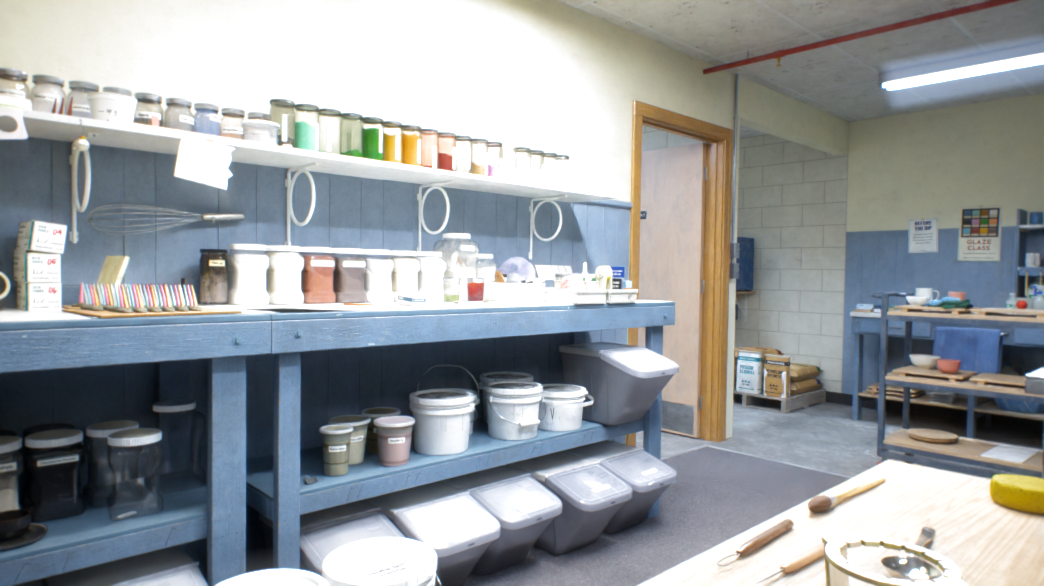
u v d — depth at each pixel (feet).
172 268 7.196
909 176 18.270
